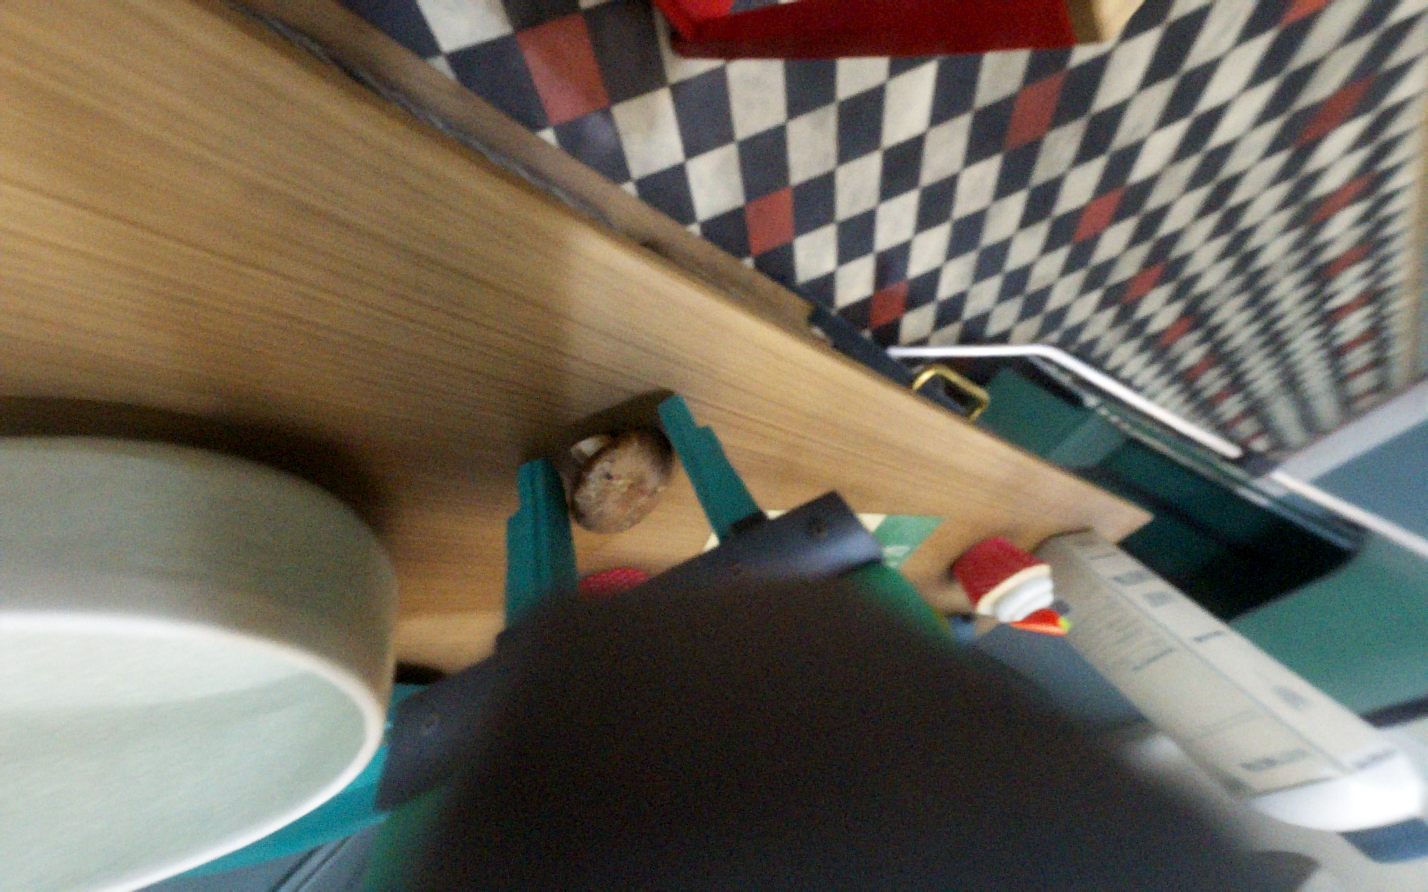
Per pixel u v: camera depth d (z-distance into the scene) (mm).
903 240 1084
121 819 137
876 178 965
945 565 397
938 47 293
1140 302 1551
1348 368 2455
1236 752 335
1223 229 1448
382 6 613
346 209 112
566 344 151
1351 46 1175
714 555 99
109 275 109
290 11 488
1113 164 1152
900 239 1080
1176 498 1109
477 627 234
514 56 674
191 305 116
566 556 143
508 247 128
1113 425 1077
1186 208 1336
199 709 155
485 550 200
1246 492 3282
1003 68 916
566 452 180
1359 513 959
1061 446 1059
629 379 168
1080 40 227
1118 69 1002
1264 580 1036
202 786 143
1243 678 340
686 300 155
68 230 103
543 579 125
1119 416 1007
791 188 919
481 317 137
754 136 837
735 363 179
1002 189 1088
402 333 133
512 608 121
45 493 90
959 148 986
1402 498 2885
